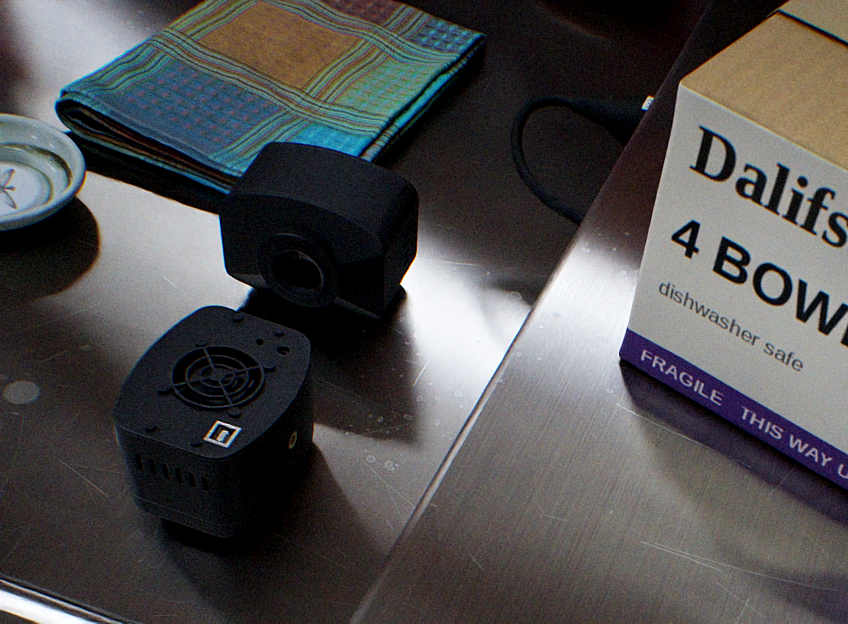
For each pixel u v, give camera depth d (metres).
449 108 0.779
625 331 0.437
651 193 0.512
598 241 0.487
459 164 0.745
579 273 0.473
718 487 0.417
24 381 0.584
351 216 0.596
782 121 0.354
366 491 0.579
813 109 0.361
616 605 0.380
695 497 0.413
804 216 0.365
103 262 0.641
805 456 0.426
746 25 0.611
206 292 0.641
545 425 0.421
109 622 0.509
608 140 0.788
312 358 0.626
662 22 0.889
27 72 0.726
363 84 0.755
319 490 0.575
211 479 0.509
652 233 0.400
